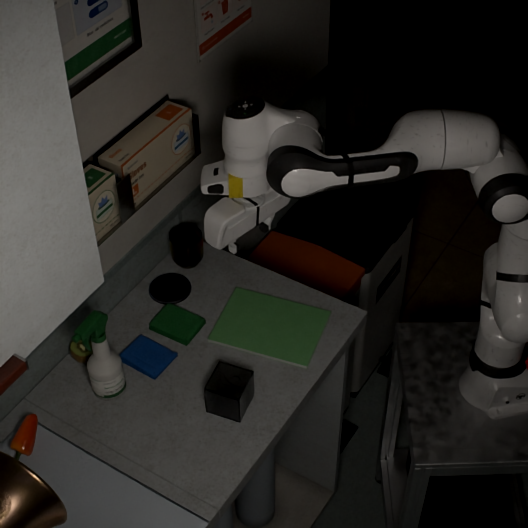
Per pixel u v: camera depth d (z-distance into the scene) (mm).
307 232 2610
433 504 2417
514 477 2597
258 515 2478
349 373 2792
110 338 2008
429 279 3382
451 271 3410
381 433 2606
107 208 1774
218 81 2105
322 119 2709
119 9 1679
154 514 1687
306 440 2509
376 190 2737
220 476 1748
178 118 1878
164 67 1892
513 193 1585
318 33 2465
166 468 1762
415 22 4107
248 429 1827
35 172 1158
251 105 1575
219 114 2168
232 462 1770
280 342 1978
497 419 2068
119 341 2001
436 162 1596
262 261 2535
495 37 4525
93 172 1754
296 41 2370
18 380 1856
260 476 2342
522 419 2065
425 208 3673
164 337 2008
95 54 1670
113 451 1792
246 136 1575
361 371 2906
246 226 1738
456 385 2142
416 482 2038
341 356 2005
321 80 2598
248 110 1566
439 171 3844
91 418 1851
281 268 2504
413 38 4162
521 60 4488
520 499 2543
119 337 2010
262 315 2036
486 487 2450
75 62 1629
